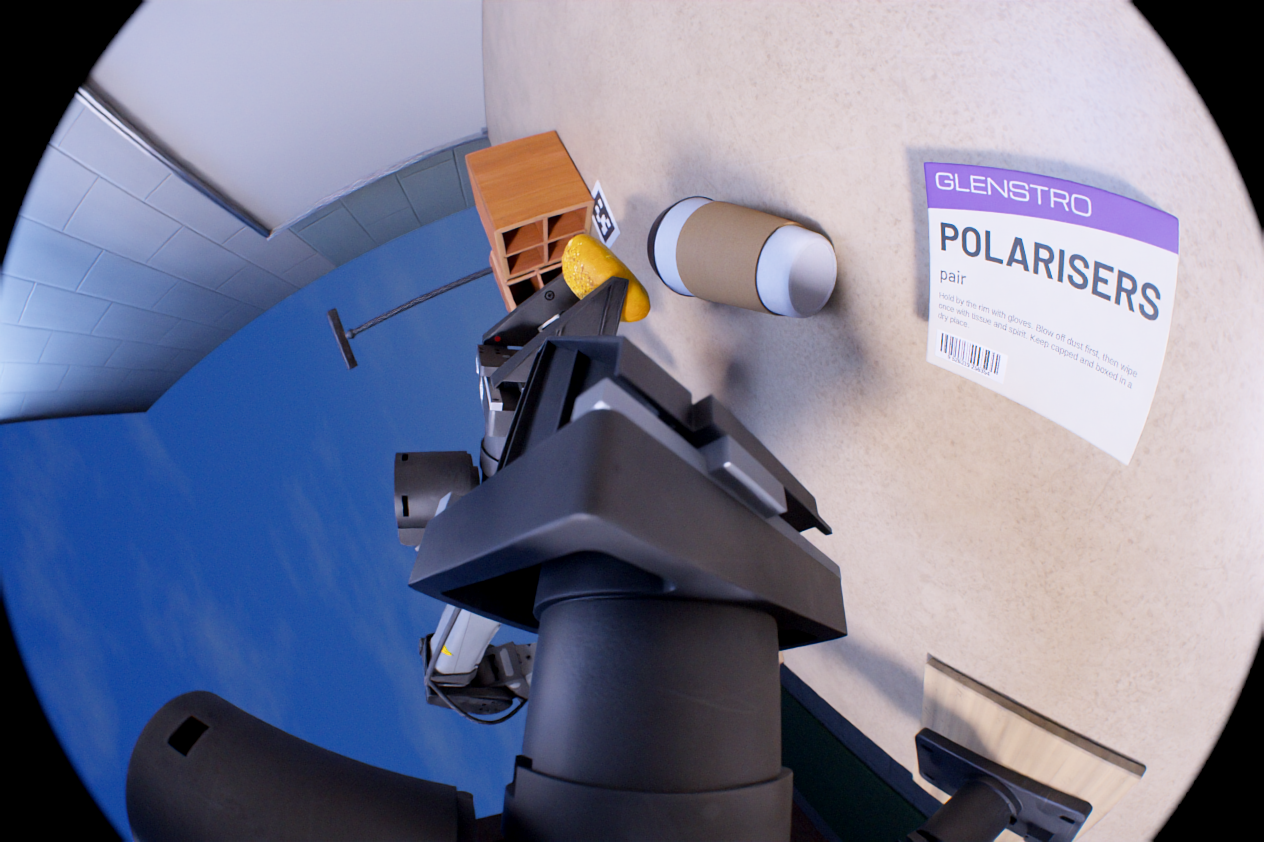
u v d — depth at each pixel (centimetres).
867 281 17.2
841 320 20.1
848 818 274.6
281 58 30.1
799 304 18.0
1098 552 8.5
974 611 16.6
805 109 14.6
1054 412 8.2
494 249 50.8
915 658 22.8
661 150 27.6
